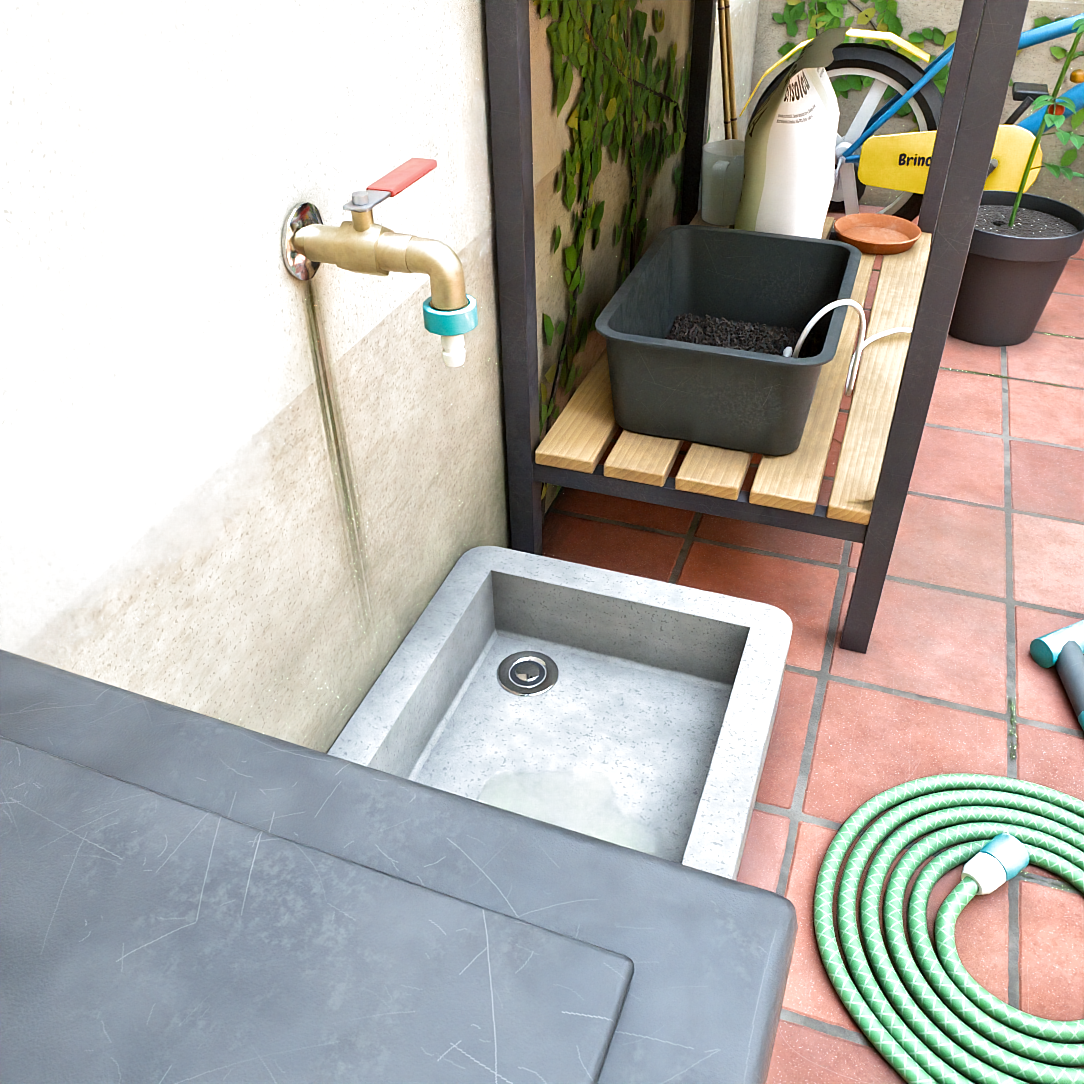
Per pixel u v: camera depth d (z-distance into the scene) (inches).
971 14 55.57
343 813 12.84
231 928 11.25
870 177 74.98
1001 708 40.97
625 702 39.66
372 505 33.10
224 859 11.99
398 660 36.82
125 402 20.94
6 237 17.21
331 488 30.22
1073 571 47.91
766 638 37.33
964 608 45.96
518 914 11.63
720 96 75.21
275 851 12.07
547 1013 10.39
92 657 21.54
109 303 19.91
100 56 18.33
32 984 10.73
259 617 27.77
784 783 38.19
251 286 24.32
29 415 18.53
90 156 18.63
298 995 10.60
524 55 33.92
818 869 35.12
